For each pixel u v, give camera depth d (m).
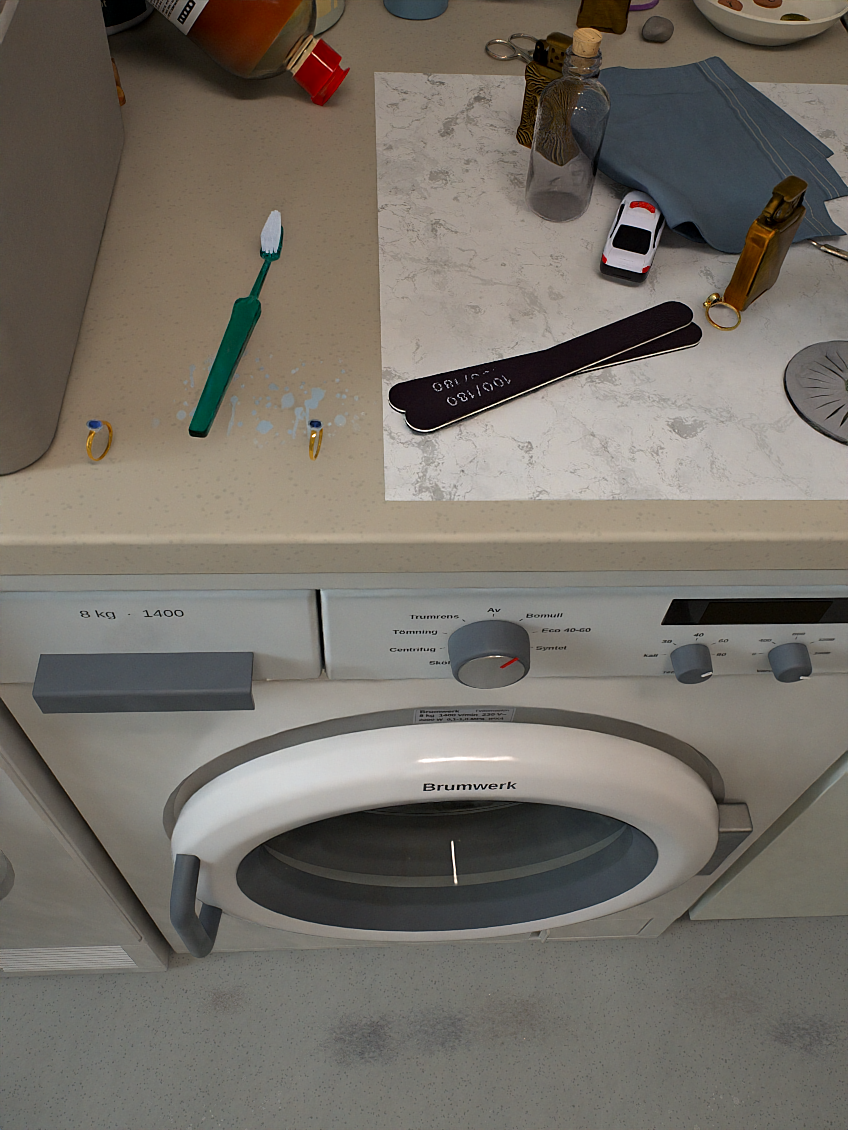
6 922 0.933
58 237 0.454
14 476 0.442
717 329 0.524
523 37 0.695
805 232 0.565
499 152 0.610
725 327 0.521
